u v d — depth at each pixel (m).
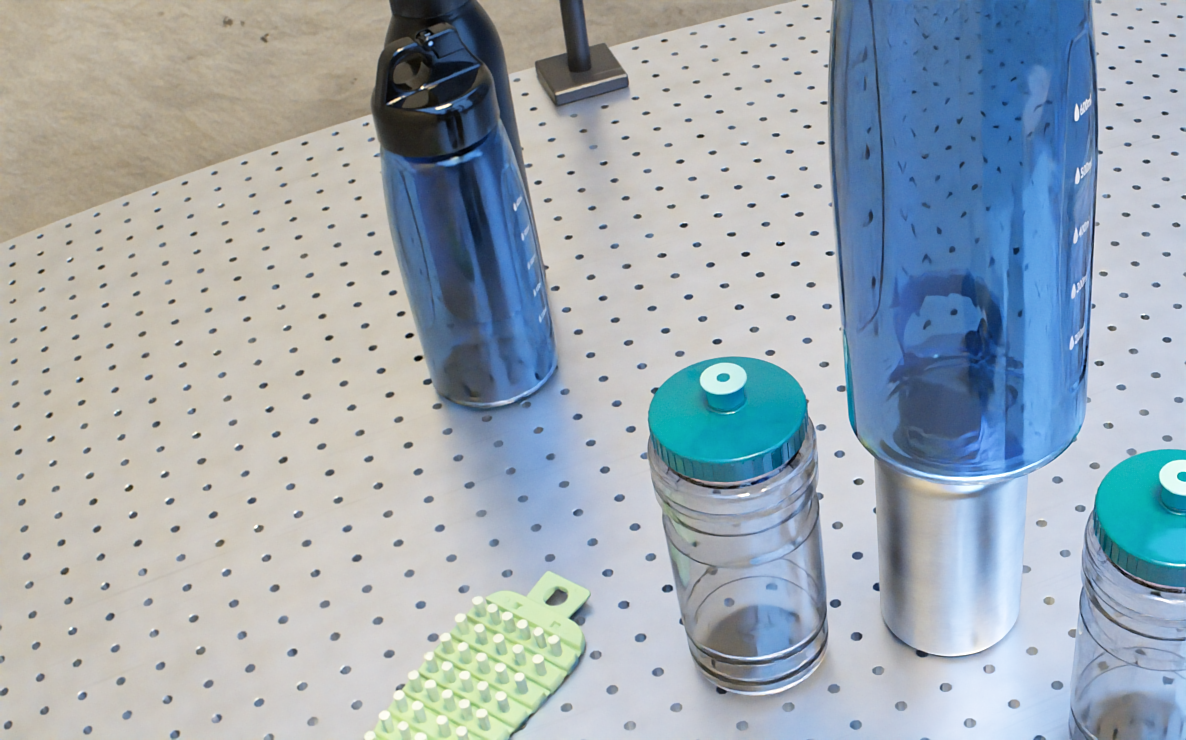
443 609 0.785
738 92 1.151
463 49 0.766
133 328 0.927
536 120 1.113
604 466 0.867
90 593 0.770
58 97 1.412
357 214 1.023
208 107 1.535
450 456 0.864
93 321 0.930
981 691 0.774
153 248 0.988
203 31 1.473
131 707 0.721
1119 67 1.208
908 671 0.780
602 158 1.081
